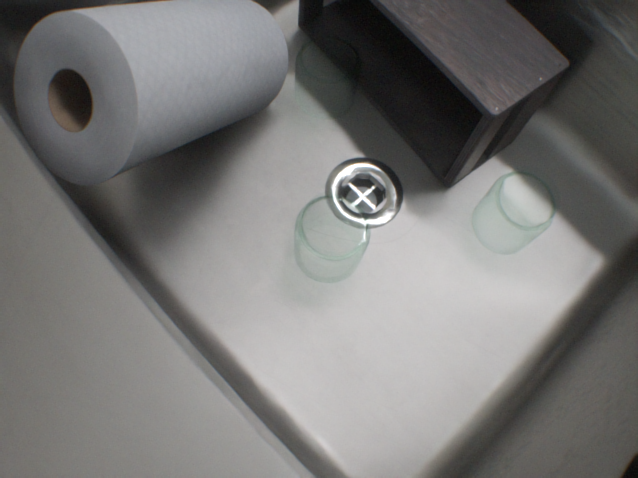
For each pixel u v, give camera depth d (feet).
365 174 1.884
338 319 1.703
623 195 1.896
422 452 1.588
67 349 0.669
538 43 1.533
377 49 2.003
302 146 1.886
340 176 1.857
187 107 1.284
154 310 0.853
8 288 0.687
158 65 1.156
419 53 2.013
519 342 1.720
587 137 1.890
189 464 0.637
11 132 0.764
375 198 1.917
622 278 1.722
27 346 0.665
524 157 1.944
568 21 1.610
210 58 1.338
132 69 1.080
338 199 1.829
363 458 1.571
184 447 0.643
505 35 1.530
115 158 1.180
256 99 1.650
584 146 1.914
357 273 1.756
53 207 0.730
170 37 1.216
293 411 1.597
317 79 1.983
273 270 1.738
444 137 1.899
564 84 1.811
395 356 1.678
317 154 1.881
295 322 1.690
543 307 1.764
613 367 1.196
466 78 1.464
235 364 1.616
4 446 0.619
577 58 1.687
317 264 1.755
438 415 1.628
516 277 1.791
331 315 1.706
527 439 1.292
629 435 0.868
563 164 1.950
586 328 1.648
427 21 1.521
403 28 1.523
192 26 1.310
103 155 1.189
